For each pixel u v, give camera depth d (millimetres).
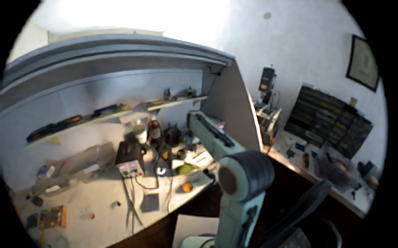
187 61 585
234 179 103
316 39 493
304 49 653
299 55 728
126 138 686
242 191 95
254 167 101
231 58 593
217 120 848
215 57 510
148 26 2019
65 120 352
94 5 684
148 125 766
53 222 148
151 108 572
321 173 422
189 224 420
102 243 204
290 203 522
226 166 120
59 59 138
